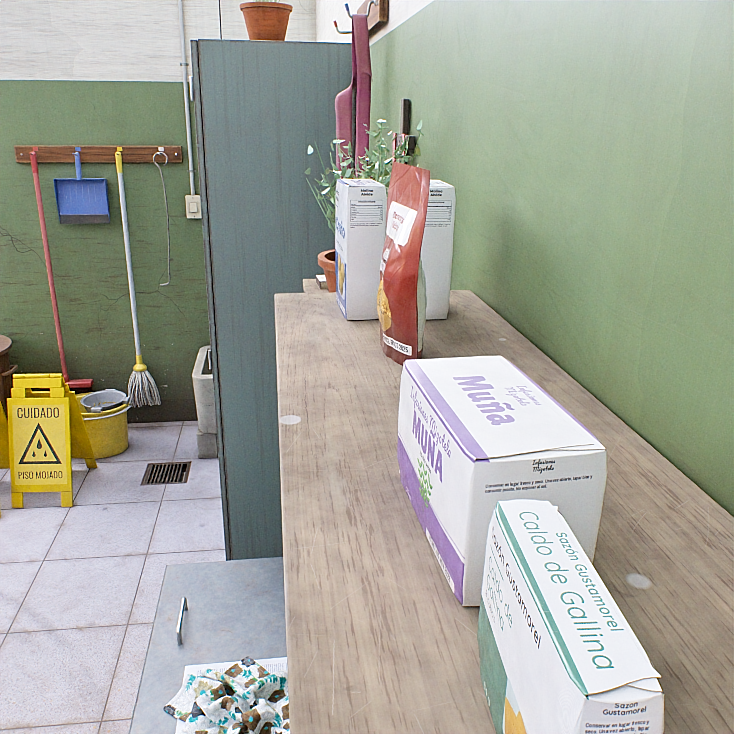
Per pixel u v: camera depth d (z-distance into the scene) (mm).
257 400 2081
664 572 304
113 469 3281
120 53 3122
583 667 158
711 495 372
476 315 703
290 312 703
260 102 1782
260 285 1956
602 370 494
